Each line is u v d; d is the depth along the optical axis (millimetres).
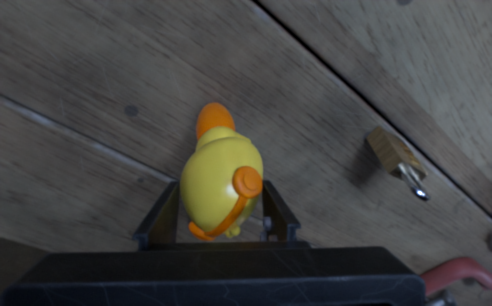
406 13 205
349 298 83
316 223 332
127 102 222
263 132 251
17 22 182
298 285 82
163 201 142
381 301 84
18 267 1668
